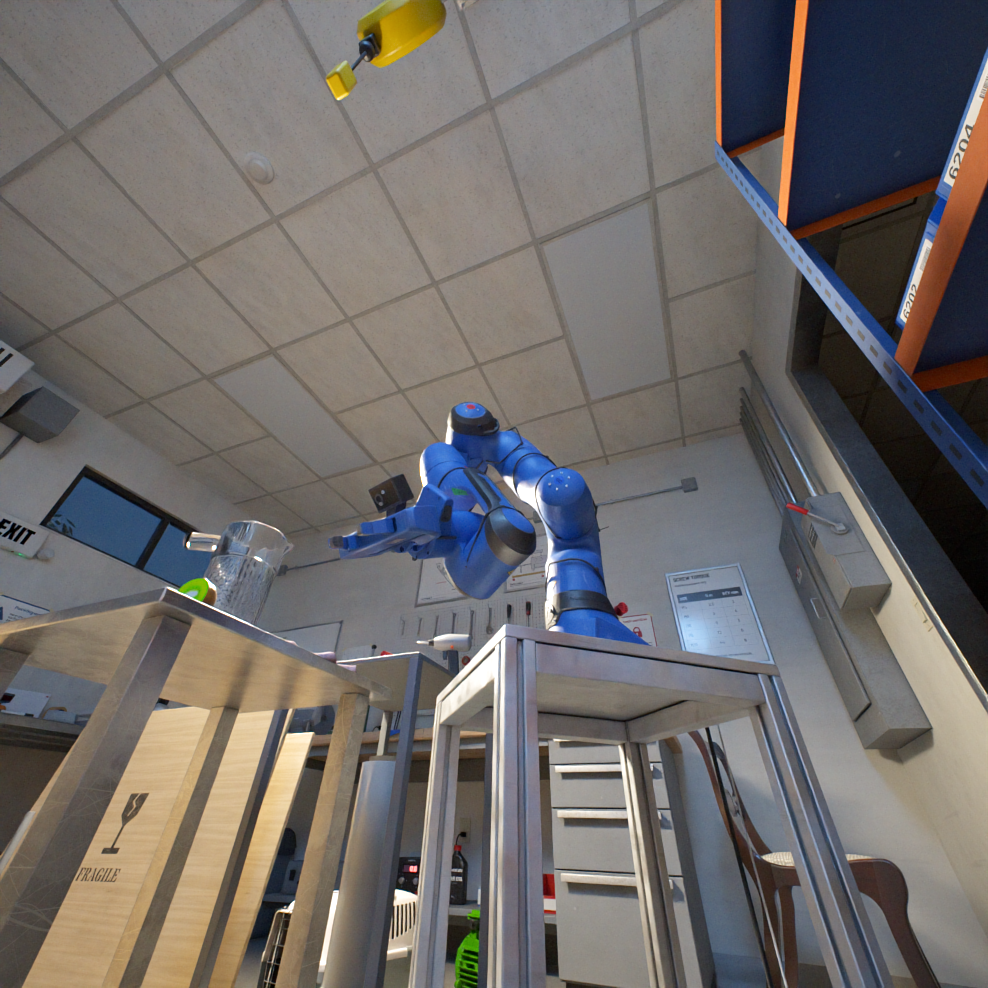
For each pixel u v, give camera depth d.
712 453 3.520
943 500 4.141
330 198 2.309
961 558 4.926
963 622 1.506
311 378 3.210
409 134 2.095
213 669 0.763
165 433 3.693
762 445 2.974
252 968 2.059
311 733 1.400
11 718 2.208
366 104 2.017
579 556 0.843
